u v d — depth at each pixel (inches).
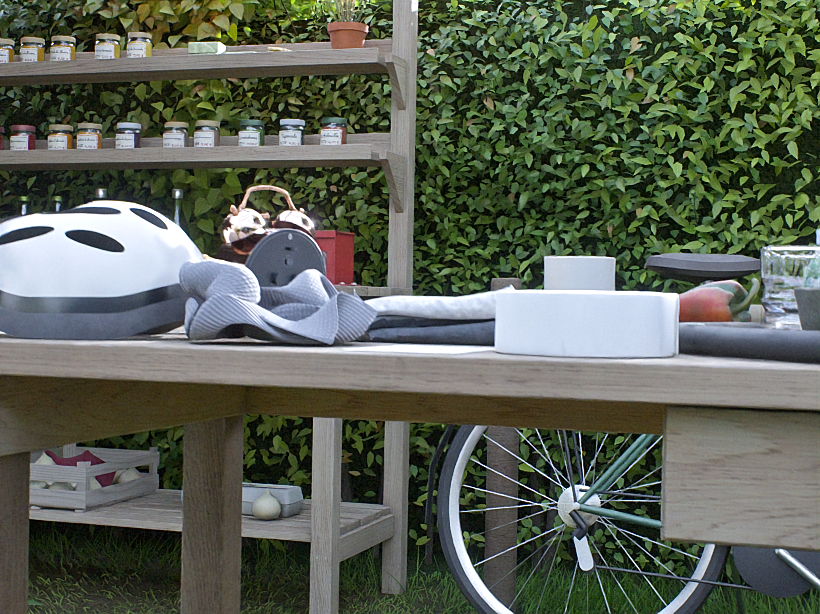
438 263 166.79
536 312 44.85
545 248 156.35
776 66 148.00
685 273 122.99
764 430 41.99
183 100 166.94
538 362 42.94
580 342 44.25
